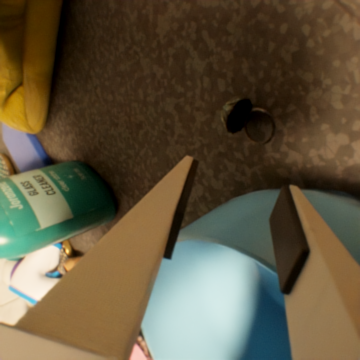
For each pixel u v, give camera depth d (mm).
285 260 79
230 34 194
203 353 191
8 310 698
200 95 224
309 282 67
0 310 692
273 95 184
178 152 256
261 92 189
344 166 165
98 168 362
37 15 314
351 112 156
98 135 342
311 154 176
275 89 182
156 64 248
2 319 685
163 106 255
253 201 142
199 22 208
